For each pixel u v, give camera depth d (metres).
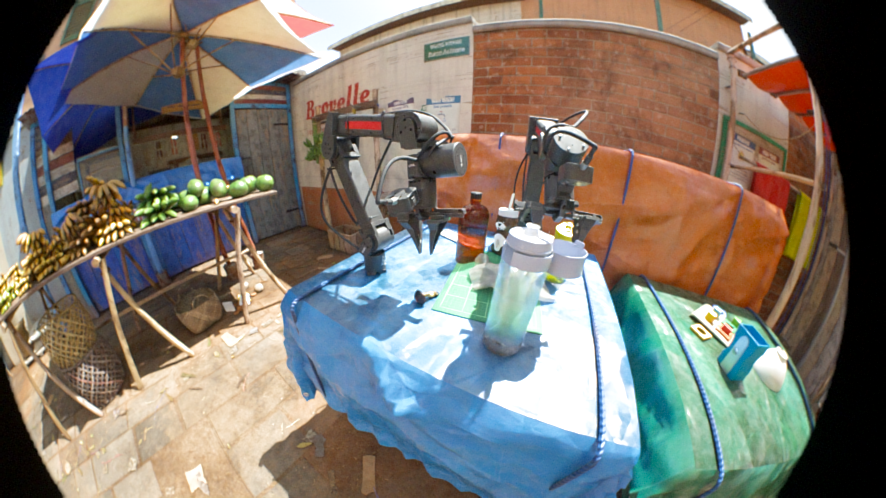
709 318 0.360
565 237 0.499
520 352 0.356
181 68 0.898
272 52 1.435
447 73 1.558
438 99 1.700
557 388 0.283
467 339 0.391
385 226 0.562
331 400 0.612
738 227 0.394
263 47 1.344
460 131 1.730
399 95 1.858
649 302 0.508
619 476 0.177
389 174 2.290
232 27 0.963
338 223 3.074
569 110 1.236
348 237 2.462
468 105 1.600
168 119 2.009
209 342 1.187
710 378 0.232
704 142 0.747
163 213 0.828
